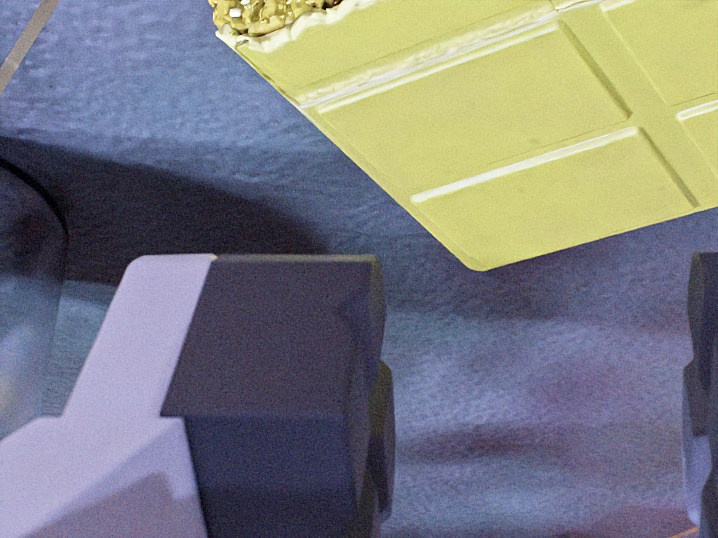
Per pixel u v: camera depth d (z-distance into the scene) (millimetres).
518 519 342
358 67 165
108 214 224
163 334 73
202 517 70
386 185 186
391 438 86
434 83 165
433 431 296
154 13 180
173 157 209
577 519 340
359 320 75
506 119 171
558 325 252
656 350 259
